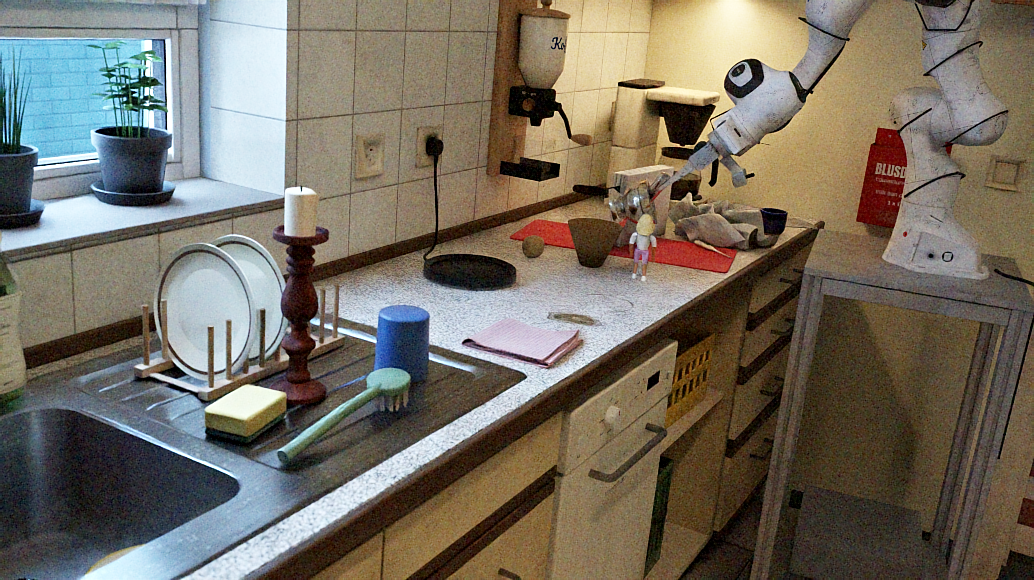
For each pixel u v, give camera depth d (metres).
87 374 1.359
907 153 2.229
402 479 1.161
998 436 2.113
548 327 1.714
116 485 1.239
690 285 2.040
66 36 1.543
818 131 2.756
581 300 1.878
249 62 1.713
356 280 1.877
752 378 2.540
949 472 2.558
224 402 1.237
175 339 1.410
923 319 2.724
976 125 2.088
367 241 1.976
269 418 1.251
